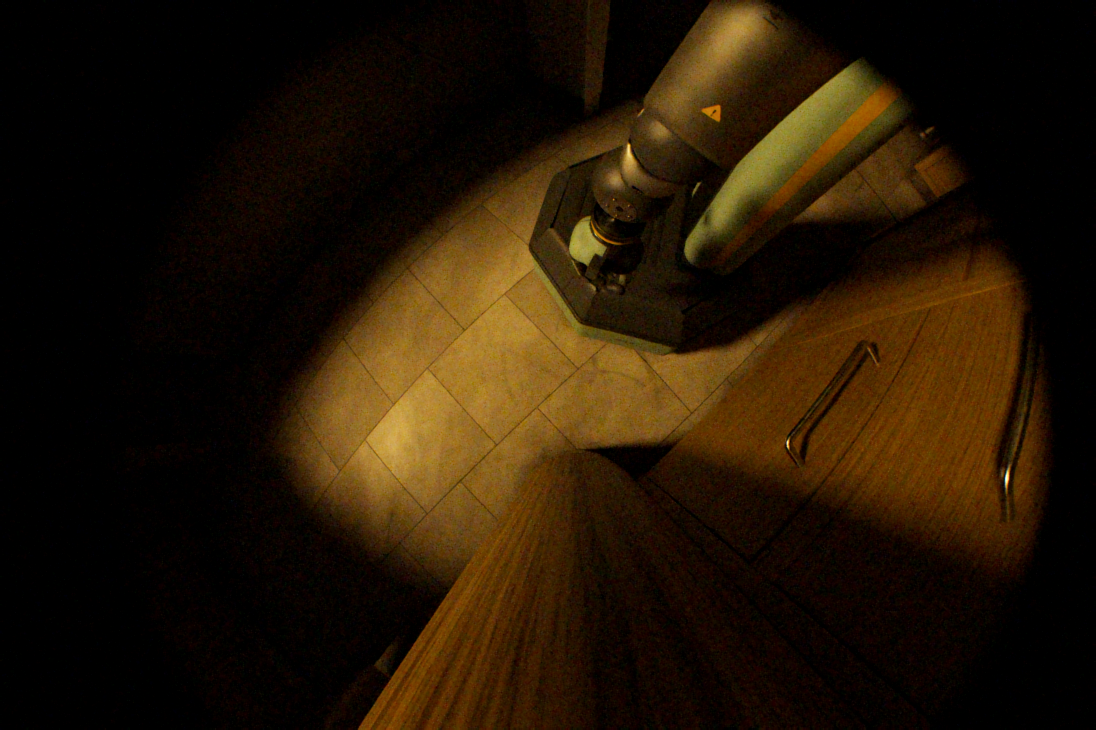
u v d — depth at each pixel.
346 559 0.881
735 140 0.126
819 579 0.196
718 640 0.113
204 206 0.319
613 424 0.870
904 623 0.111
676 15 0.738
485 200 0.820
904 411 0.230
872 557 0.168
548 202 0.623
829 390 0.319
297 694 0.776
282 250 0.657
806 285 0.855
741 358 0.866
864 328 0.405
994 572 0.073
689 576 0.180
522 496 0.460
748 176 0.306
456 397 0.858
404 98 0.527
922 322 0.271
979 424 0.134
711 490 0.458
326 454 0.858
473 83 0.617
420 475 0.869
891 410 0.249
